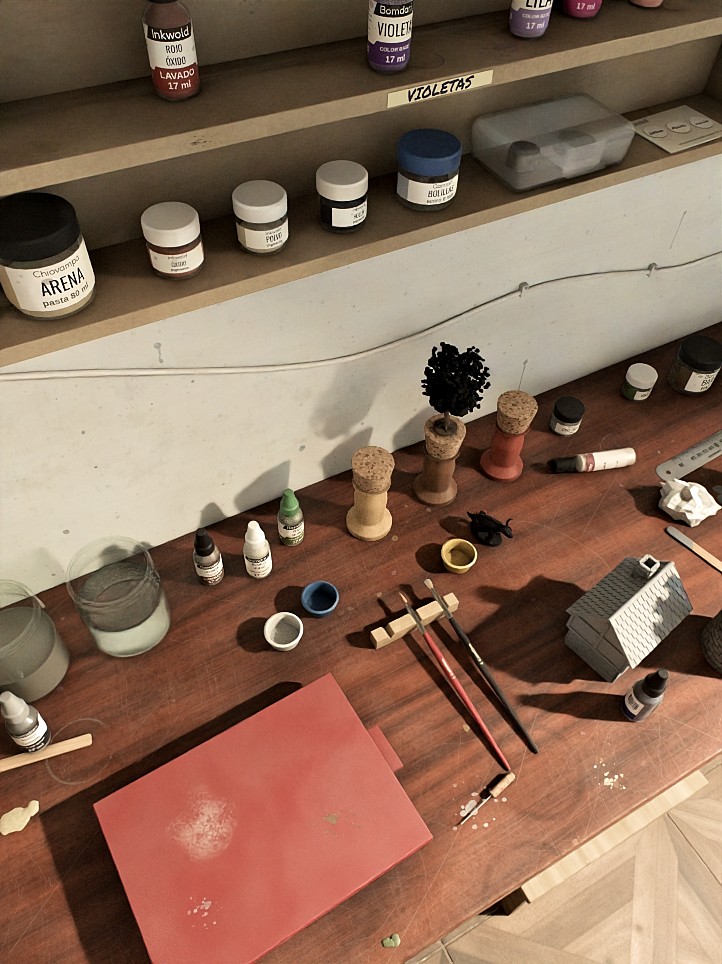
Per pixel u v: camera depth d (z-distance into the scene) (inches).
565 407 33.29
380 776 23.26
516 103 22.78
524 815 23.70
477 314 29.39
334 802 22.73
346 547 29.90
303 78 17.25
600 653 25.90
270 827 22.23
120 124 15.60
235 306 23.25
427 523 30.77
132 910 20.78
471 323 29.60
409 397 31.06
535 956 48.29
